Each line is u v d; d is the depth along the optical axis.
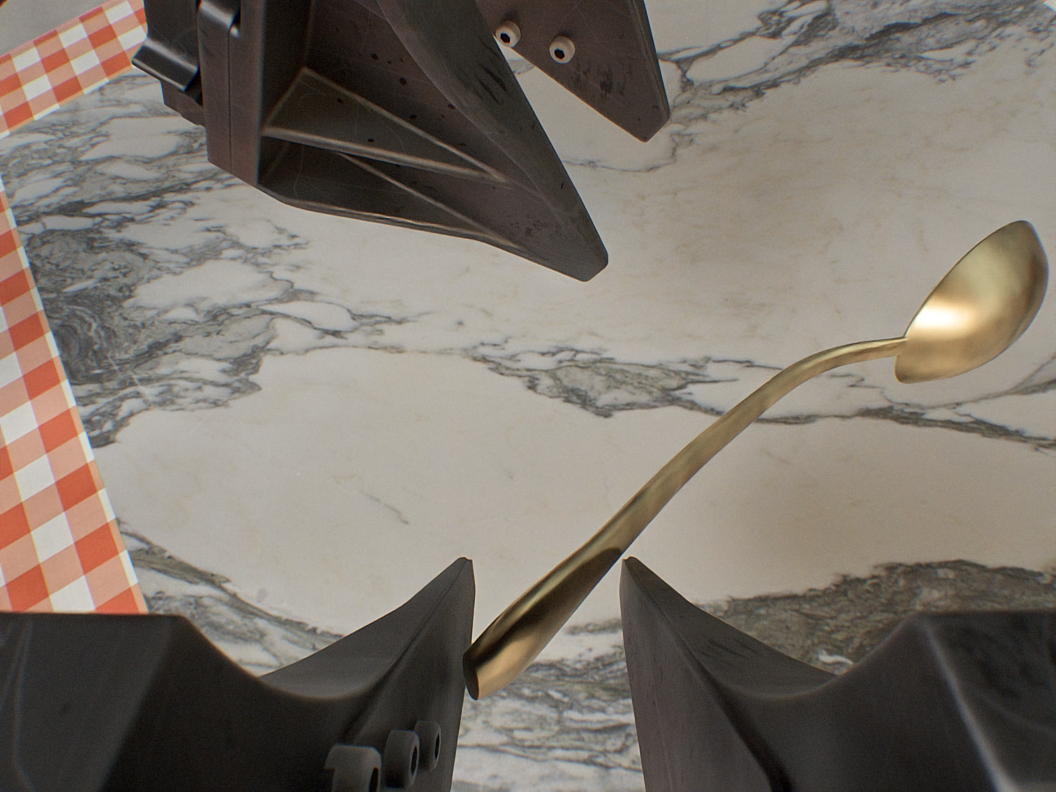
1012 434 0.371
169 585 0.386
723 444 0.170
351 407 0.420
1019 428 0.372
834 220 0.437
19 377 0.456
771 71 0.494
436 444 0.404
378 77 0.131
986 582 0.342
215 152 0.142
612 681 0.343
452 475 0.395
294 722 0.055
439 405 0.414
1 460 0.432
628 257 0.442
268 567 0.385
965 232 0.424
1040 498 0.356
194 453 0.418
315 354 0.438
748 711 0.068
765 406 0.181
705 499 0.374
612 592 0.360
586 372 0.413
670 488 0.155
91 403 0.441
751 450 0.383
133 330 0.461
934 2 0.506
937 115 0.463
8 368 0.460
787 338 0.408
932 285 0.412
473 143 0.140
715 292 0.425
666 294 0.428
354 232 0.474
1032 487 0.358
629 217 0.455
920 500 0.362
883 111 0.469
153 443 0.424
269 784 0.050
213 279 0.471
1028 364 0.386
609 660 0.347
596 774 0.327
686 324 0.419
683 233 0.445
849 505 0.365
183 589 0.385
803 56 0.497
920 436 0.376
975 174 0.441
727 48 0.508
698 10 0.527
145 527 0.402
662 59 0.510
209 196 0.502
